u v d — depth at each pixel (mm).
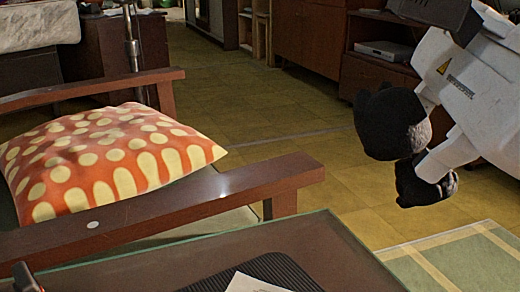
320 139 2046
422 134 291
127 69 2376
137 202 525
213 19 4553
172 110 1203
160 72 1140
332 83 3000
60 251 454
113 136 783
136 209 510
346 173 1709
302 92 2806
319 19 2574
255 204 1500
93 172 692
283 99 2669
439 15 244
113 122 865
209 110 2493
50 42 2172
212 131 2174
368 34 2375
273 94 2777
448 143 251
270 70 3412
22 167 730
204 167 873
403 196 307
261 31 3785
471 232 1308
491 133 204
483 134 210
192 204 513
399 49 2153
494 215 1397
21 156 773
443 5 240
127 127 820
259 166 596
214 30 4592
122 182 706
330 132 2128
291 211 615
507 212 1410
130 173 716
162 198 530
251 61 3746
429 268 1160
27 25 2062
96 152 726
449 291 1072
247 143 2002
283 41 3145
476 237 1283
